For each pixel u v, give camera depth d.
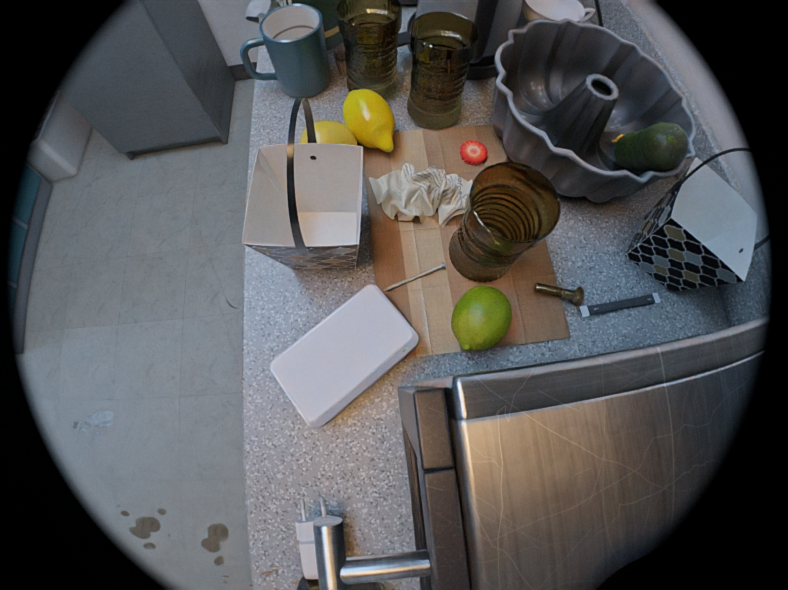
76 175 1.511
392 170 0.423
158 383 1.203
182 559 1.004
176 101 1.242
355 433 0.331
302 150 0.322
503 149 0.435
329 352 0.316
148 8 0.880
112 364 1.221
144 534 1.023
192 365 1.227
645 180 0.314
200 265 1.354
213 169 1.504
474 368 0.351
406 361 0.353
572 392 0.117
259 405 0.339
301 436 0.330
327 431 0.331
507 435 0.112
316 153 0.326
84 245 1.385
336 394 0.304
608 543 0.100
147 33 0.944
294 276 0.383
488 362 0.353
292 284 0.380
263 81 0.480
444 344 0.355
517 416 0.114
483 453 0.111
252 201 0.303
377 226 0.399
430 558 0.113
